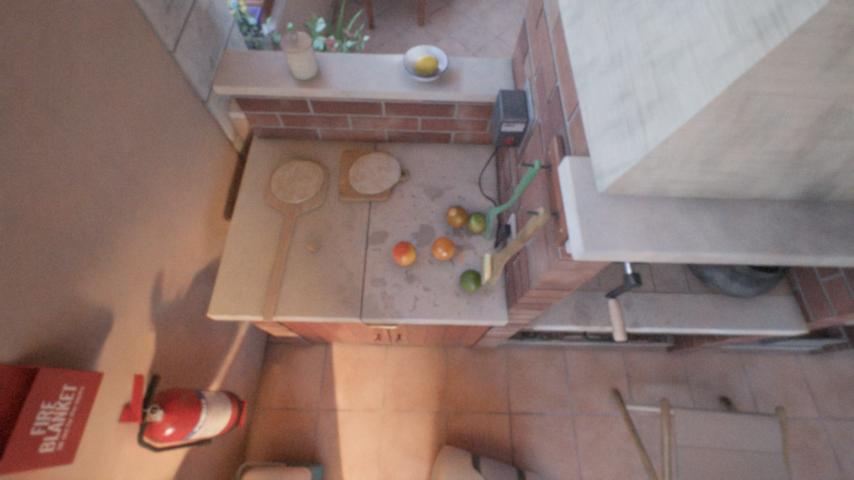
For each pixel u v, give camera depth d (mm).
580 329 1333
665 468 1555
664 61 589
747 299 1351
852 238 608
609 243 594
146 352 1121
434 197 1406
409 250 1227
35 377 791
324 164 1456
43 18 792
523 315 1288
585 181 642
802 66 484
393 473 1782
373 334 1695
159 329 1175
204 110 1390
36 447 743
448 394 1932
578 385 1965
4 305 731
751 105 521
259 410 1881
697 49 549
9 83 730
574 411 1913
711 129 547
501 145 1121
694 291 1359
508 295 1234
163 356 1197
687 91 547
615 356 2031
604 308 1325
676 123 549
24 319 769
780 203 633
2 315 728
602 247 591
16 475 761
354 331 1634
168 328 1218
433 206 1389
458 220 1297
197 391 1157
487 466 1631
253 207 1370
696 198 633
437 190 1419
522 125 1039
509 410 1908
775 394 1969
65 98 846
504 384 1959
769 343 1957
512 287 1186
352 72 1220
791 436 1888
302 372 1960
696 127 545
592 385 1967
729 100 516
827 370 2027
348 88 1191
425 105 1320
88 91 904
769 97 513
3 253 727
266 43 2123
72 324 877
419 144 1507
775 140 558
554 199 783
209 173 1433
